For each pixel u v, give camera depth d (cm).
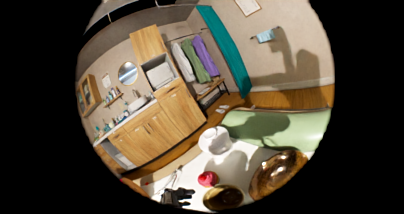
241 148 22.7
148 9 93.3
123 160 54.3
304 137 7.2
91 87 54.5
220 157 21.8
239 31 127.7
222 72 215.6
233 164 17.9
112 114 94.1
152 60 115.9
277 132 15.3
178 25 194.6
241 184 9.5
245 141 23.5
